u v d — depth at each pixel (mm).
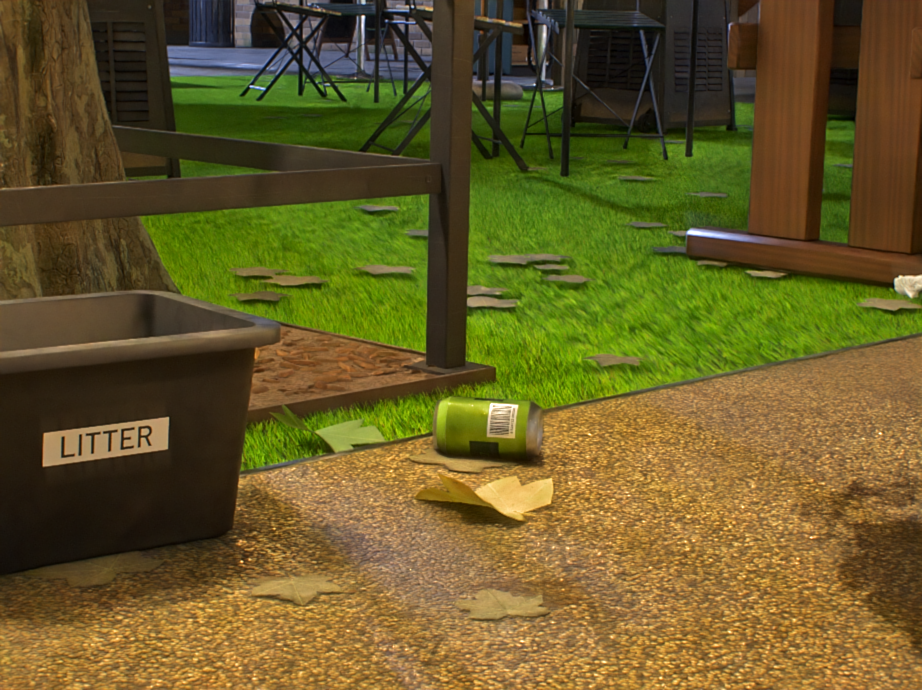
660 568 1651
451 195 2402
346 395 2281
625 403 2340
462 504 1846
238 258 3568
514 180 5330
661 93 7433
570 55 5402
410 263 3573
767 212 3566
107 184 2036
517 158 5636
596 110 7670
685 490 1922
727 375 2533
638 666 1403
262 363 2476
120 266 2549
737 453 2089
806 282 3438
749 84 12937
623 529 1772
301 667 1383
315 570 1620
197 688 1336
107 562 1622
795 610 1544
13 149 2269
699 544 1728
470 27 2382
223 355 1660
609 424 2219
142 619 1481
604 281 3435
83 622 1470
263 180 2193
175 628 1462
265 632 1458
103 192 2033
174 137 2827
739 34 3501
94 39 4761
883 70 3350
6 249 2244
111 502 1627
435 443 2031
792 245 3521
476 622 1494
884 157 3370
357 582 1589
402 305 3113
